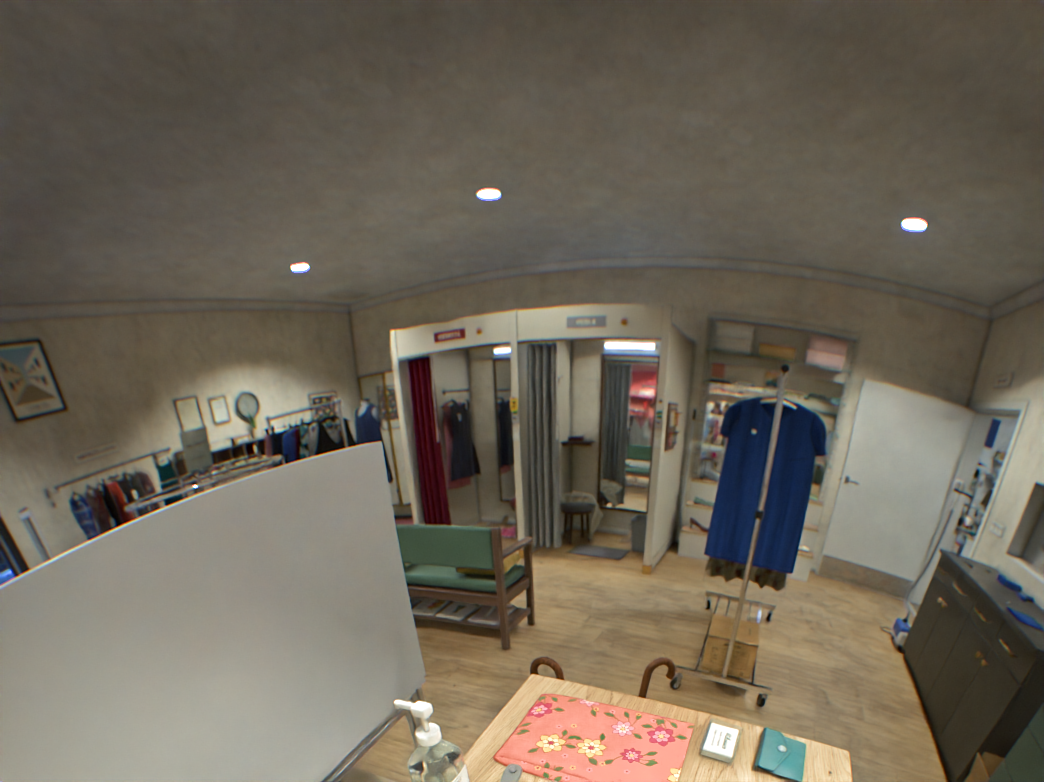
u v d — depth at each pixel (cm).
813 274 236.6
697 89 75.0
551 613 323.5
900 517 347.9
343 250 204.4
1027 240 106.7
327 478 70.8
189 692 60.0
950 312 215.4
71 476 201.3
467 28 51.4
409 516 492.1
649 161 124.7
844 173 107.6
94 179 66.4
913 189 103.8
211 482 140.8
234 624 64.5
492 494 494.0
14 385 137.8
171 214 104.2
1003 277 148.5
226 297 228.8
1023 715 158.9
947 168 83.8
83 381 176.1
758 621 297.6
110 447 218.9
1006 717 163.5
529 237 226.8
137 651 49.3
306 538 72.3
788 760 77.1
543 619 316.2
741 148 105.8
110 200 79.7
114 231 98.6
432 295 332.4
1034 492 187.1
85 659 42.0
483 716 235.2
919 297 217.2
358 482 78.2
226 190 102.2
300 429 212.5
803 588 390.0
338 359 380.8
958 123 61.7
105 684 45.8
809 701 253.8
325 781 99.6
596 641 293.8
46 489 187.9
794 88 67.4
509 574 267.9
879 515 356.3
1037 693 149.7
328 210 145.5
